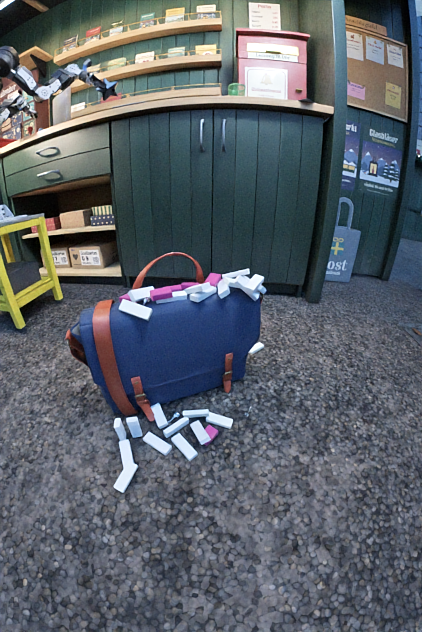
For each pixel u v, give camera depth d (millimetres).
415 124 821
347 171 1132
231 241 983
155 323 420
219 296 475
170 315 429
